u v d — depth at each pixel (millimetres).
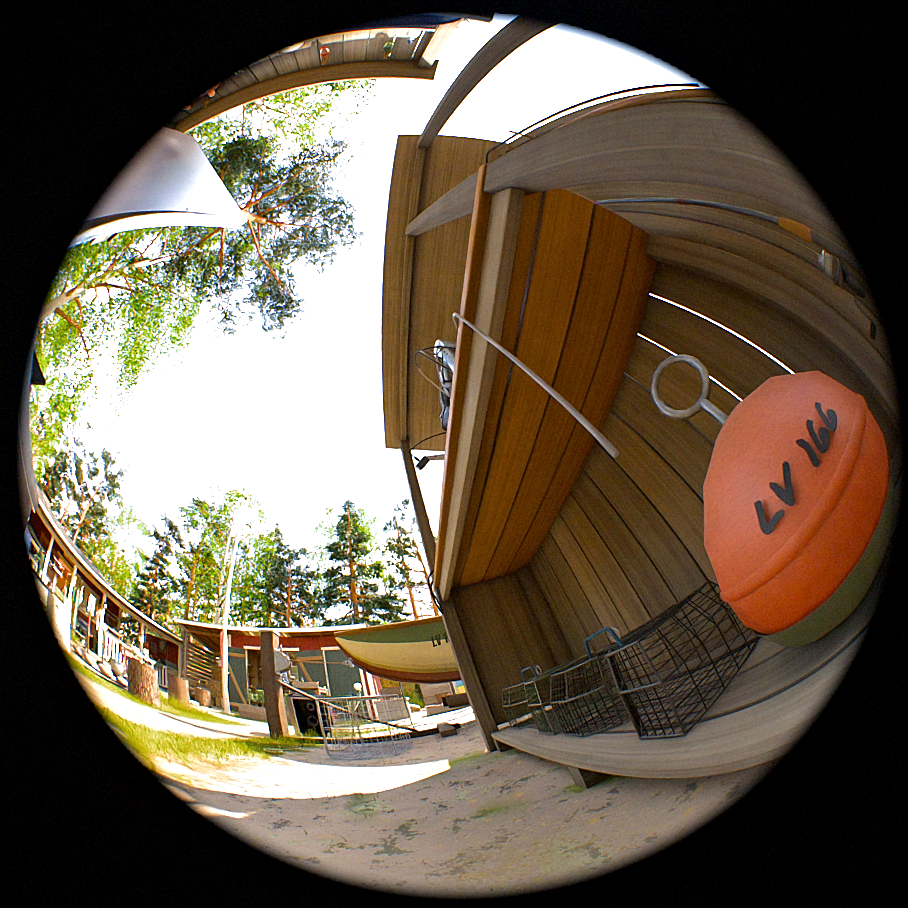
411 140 746
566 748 291
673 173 84
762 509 122
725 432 204
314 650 5281
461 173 912
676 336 470
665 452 558
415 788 338
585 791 162
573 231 380
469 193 354
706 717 124
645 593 609
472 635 1024
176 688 948
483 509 844
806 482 83
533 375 249
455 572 1088
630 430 664
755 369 296
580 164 142
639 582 636
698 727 116
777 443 116
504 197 284
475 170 901
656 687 367
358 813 170
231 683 3676
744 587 132
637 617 625
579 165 145
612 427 729
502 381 568
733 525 157
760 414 146
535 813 142
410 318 1452
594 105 242
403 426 1856
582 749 255
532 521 1007
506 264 346
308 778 333
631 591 662
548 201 333
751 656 162
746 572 134
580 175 168
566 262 423
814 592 54
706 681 218
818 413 75
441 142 769
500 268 349
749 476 144
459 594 1174
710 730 91
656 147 63
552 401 643
